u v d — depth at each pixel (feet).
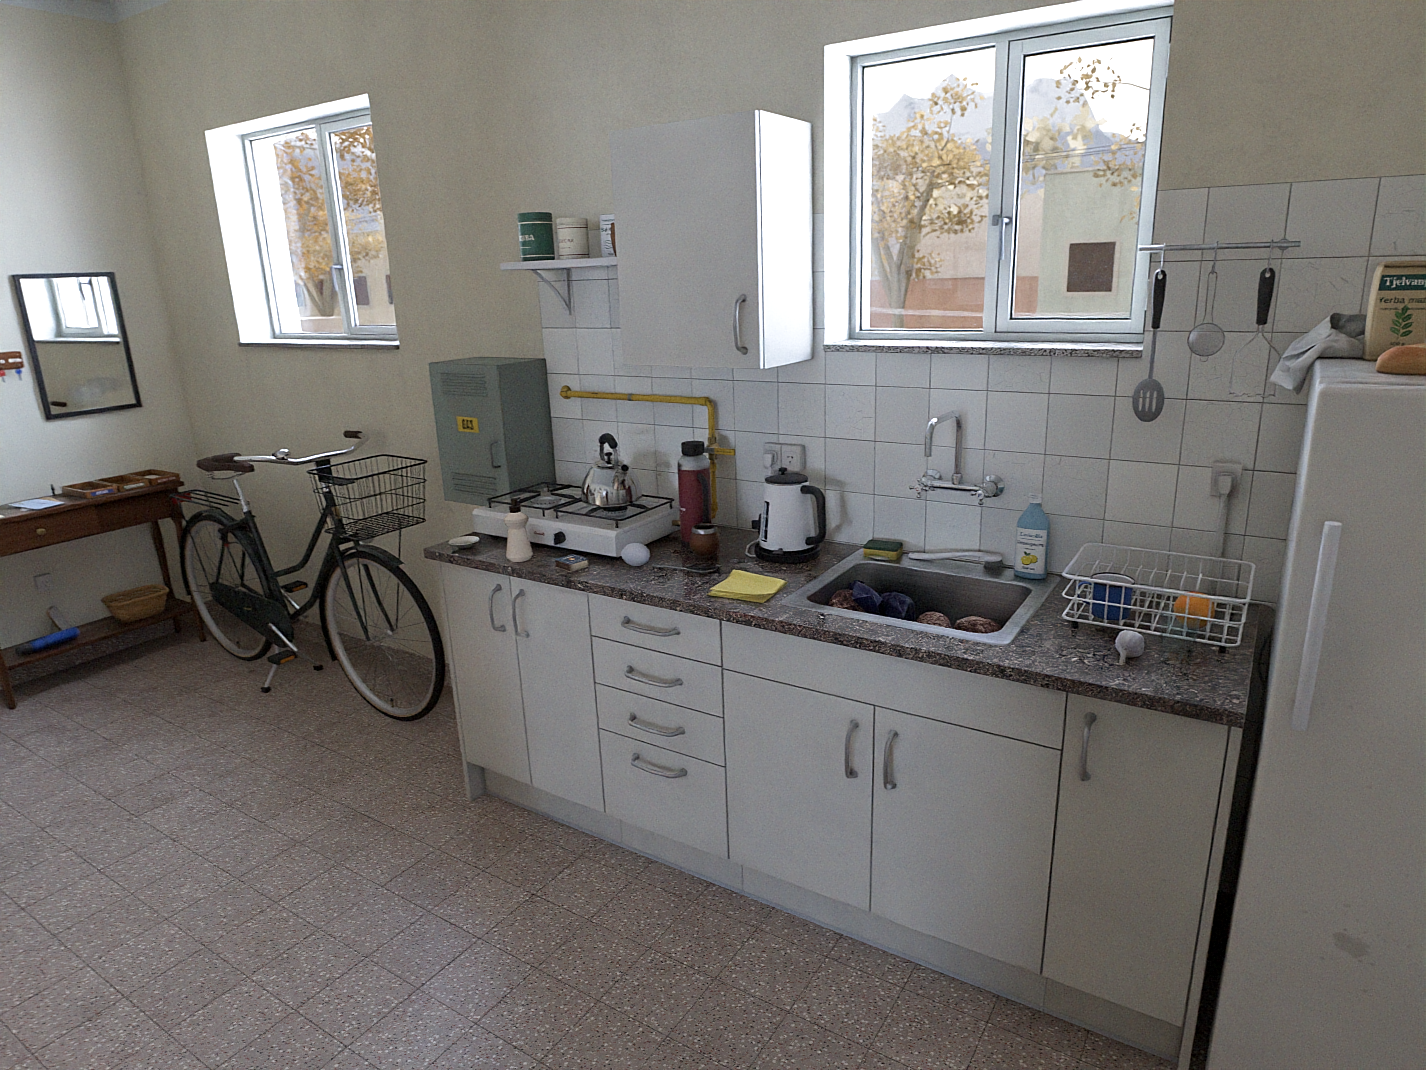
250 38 11.159
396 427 11.520
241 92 11.528
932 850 6.477
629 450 9.493
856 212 8.021
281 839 8.945
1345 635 4.509
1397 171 5.511
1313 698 4.663
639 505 8.408
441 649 10.487
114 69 12.817
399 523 10.833
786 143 7.141
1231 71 5.844
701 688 7.297
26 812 9.530
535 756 8.704
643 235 7.531
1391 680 4.447
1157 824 5.520
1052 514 7.246
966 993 6.754
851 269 8.184
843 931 7.405
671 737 7.626
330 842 8.876
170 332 13.960
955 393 7.422
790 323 7.568
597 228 8.980
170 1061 6.357
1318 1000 5.034
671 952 7.282
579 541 8.153
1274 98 5.756
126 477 13.450
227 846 8.854
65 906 8.028
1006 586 7.159
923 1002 6.686
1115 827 5.674
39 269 12.367
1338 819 4.742
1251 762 6.709
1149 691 5.255
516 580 8.195
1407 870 4.619
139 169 13.278
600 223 8.598
